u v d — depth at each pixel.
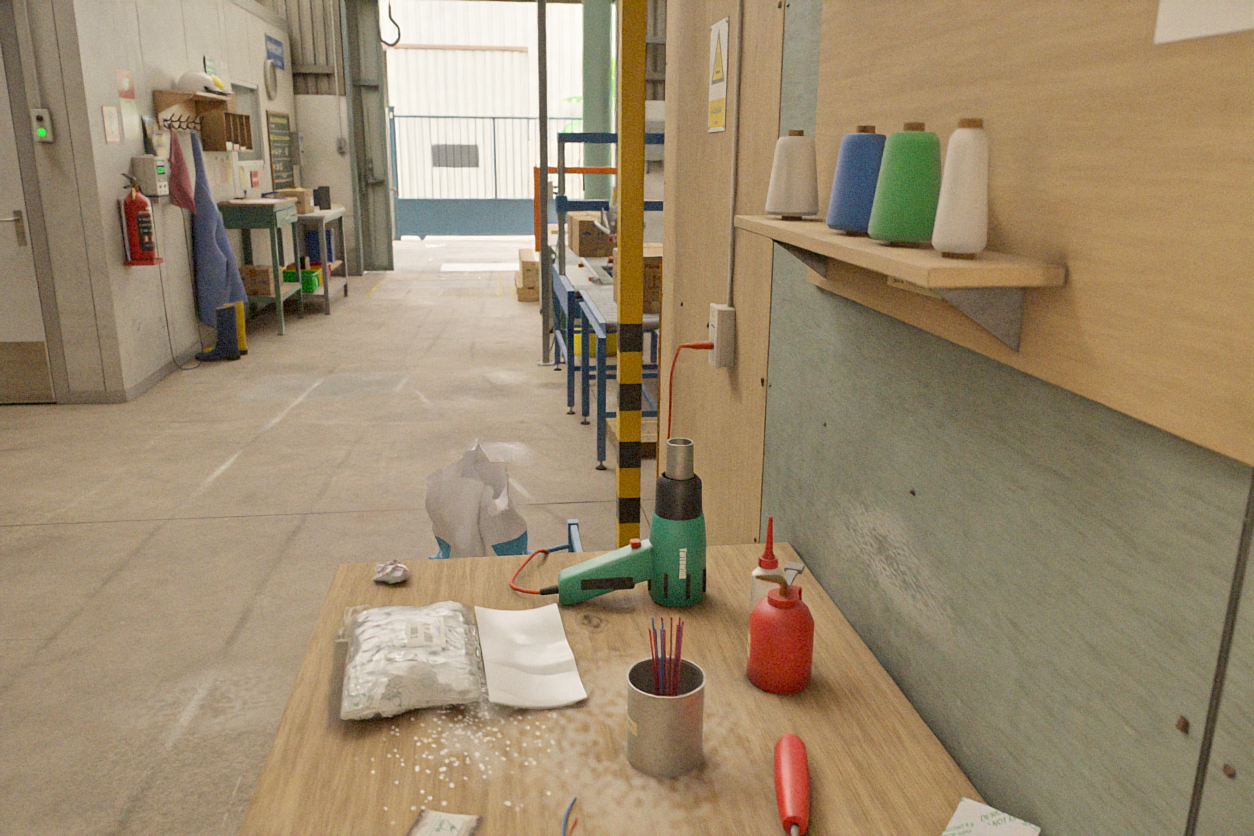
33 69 4.961
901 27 1.049
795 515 1.522
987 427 0.917
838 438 1.319
